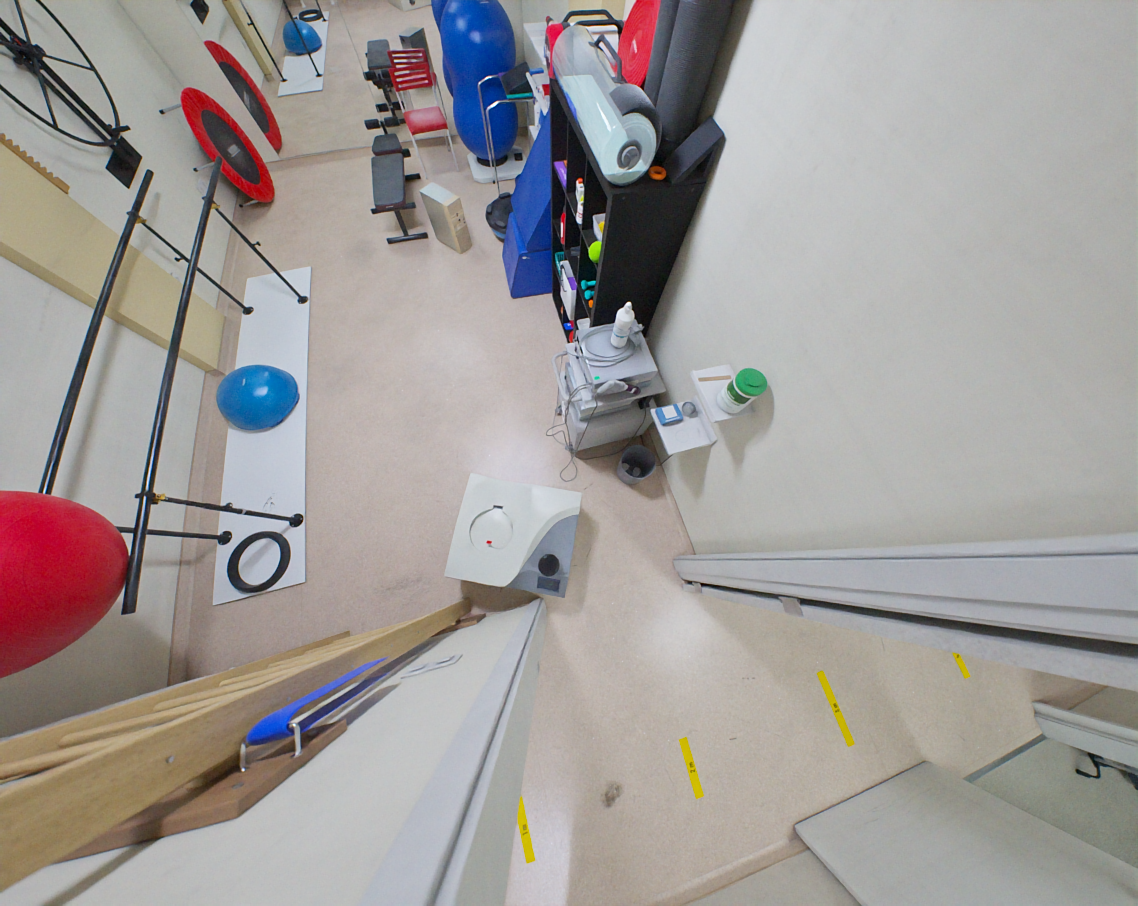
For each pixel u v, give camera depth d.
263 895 0.260
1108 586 0.415
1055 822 1.684
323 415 2.418
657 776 1.736
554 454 2.378
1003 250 0.527
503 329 2.758
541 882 1.560
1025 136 0.468
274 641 1.888
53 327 1.564
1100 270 0.434
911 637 0.719
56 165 1.676
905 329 0.703
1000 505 0.611
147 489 1.293
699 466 1.774
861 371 0.821
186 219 2.510
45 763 0.540
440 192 2.676
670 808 1.687
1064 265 0.467
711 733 1.815
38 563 0.902
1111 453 0.464
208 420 2.359
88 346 1.530
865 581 0.798
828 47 0.694
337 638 1.803
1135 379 0.427
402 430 2.399
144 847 0.367
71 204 1.661
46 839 0.286
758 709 1.863
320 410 2.431
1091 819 1.688
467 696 0.648
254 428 2.273
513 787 0.431
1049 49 0.420
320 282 2.877
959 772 1.770
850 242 0.769
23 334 1.441
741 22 0.878
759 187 0.977
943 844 1.344
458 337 2.712
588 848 1.616
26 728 1.178
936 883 1.216
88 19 1.937
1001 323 0.553
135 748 0.378
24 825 0.276
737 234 1.113
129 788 0.361
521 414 2.481
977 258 0.562
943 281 0.618
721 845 1.635
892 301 0.714
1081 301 0.459
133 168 2.075
